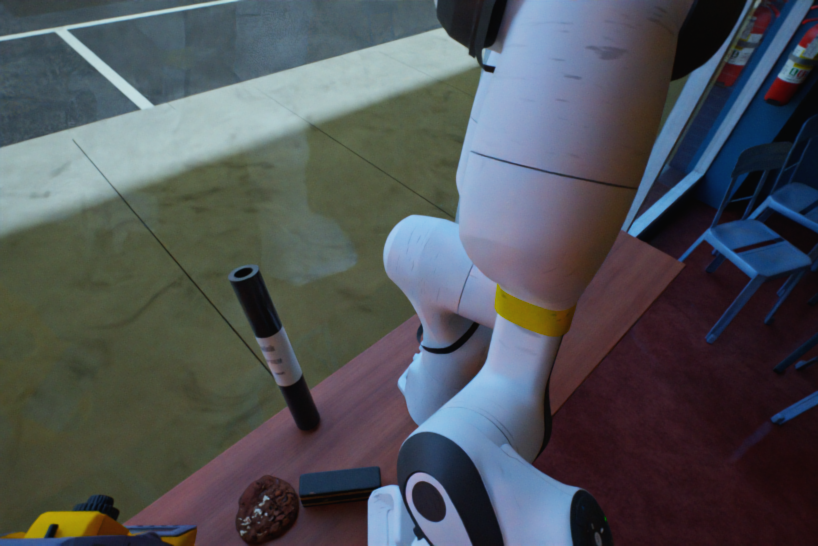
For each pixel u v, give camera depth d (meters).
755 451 1.924
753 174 3.153
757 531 1.701
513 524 0.326
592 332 0.950
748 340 2.348
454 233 0.546
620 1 0.221
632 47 0.225
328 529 0.663
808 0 2.328
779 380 2.185
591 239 0.260
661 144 1.955
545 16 0.237
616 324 0.970
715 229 2.252
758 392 2.130
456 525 0.331
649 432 1.955
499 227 0.267
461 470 0.334
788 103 2.606
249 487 0.684
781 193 2.519
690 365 2.215
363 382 0.835
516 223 0.260
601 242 0.266
